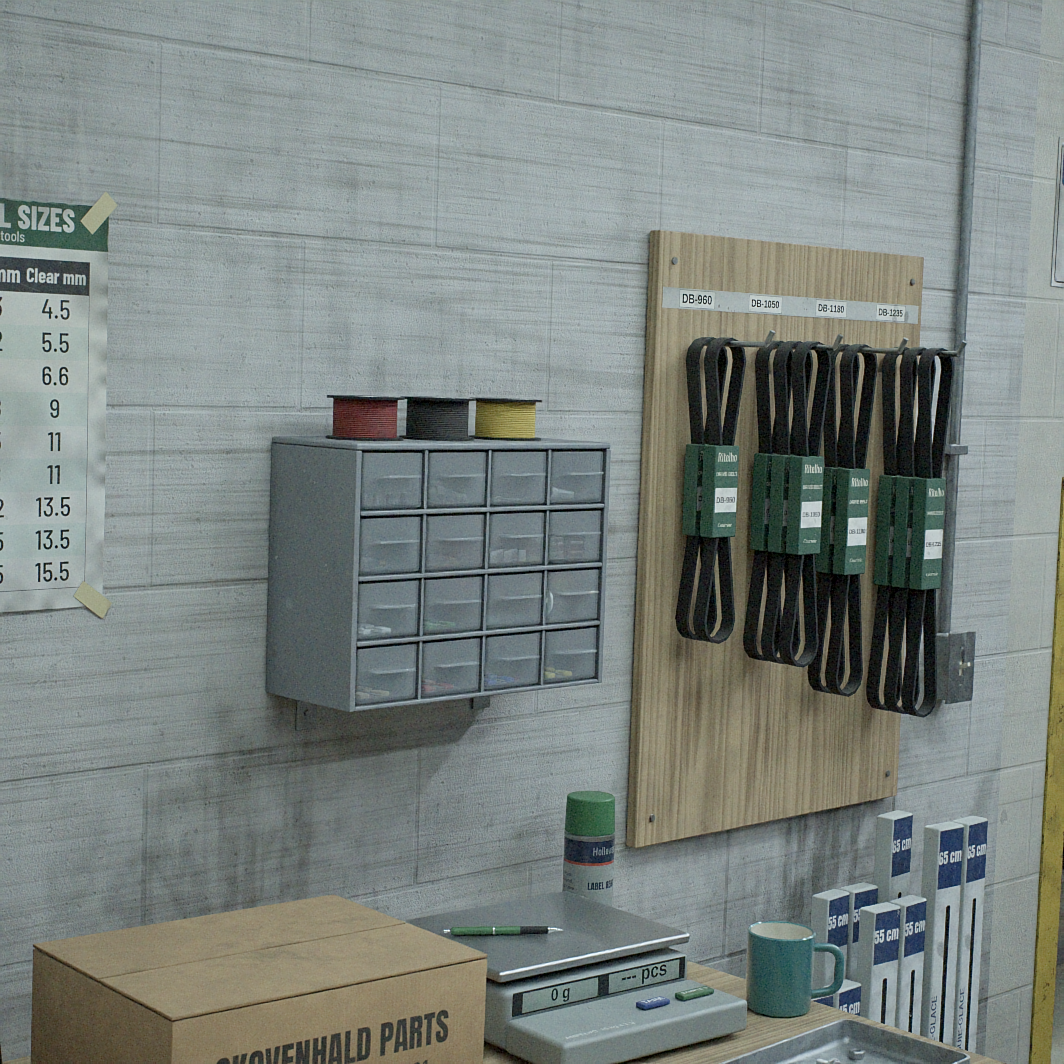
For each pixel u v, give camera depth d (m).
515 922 2.412
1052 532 3.484
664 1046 2.232
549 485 2.427
